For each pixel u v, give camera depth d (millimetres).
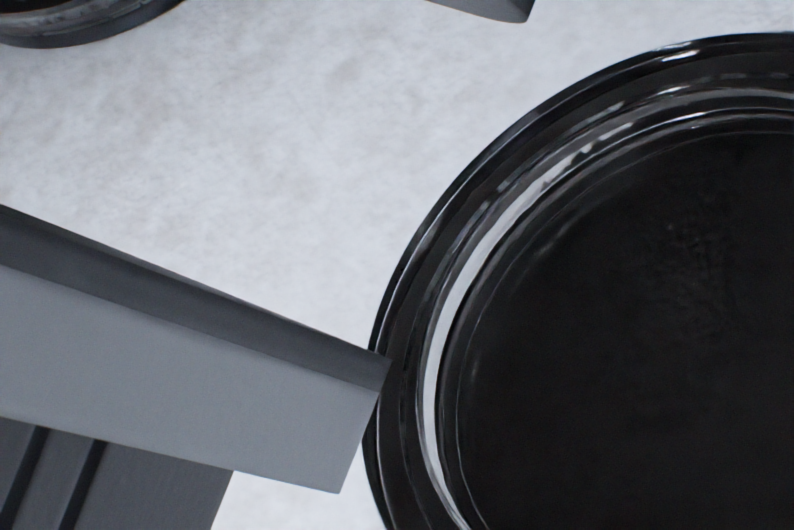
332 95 195
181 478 92
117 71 211
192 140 201
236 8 207
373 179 187
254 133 197
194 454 85
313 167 191
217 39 206
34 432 83
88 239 99
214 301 83
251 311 85
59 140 210
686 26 178
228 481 96
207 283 191
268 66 201
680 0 180
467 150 183
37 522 84
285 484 175
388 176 186
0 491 82
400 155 187
